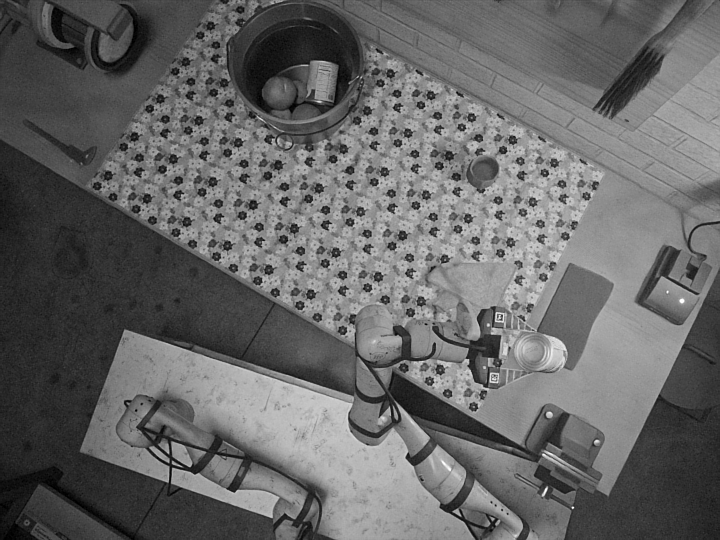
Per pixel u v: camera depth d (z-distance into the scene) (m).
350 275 1.532
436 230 1.552
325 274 1.532
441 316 1.517
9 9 1.444
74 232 2.469
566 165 1.583
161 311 2.418
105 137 1.590
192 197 1.563
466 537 1.601
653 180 1.515
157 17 1.648
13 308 2.417
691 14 0.924
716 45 0.995
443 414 2.359
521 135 1.596
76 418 2.348
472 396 1.485
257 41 1.449
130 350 1.677
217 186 1.568
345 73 1.542
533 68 1.331
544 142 1.593
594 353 1.505
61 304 2.420
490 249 1.545
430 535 1.601
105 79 1.617
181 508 2.296
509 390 1.489
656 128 1.319
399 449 1.637
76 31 1.405
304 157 1.582
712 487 2.318
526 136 1.595
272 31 1.459
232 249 1.541
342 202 1.563
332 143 1.589
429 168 1.579
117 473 2.315
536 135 1.596
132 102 1.607
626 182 1.578
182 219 1.554
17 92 1.611
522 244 1.548
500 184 1.573
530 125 1.598
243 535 2.281
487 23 1.274
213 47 1.632
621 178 1.580
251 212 1.558
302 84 1.553
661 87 1.162
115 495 2.302
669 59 1.084
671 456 2.336
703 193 1.445
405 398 2.368
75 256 2.453
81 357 2.387
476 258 1.541
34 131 1.588
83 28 1.392
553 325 1.514
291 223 1.553
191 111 1.602
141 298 2.426
